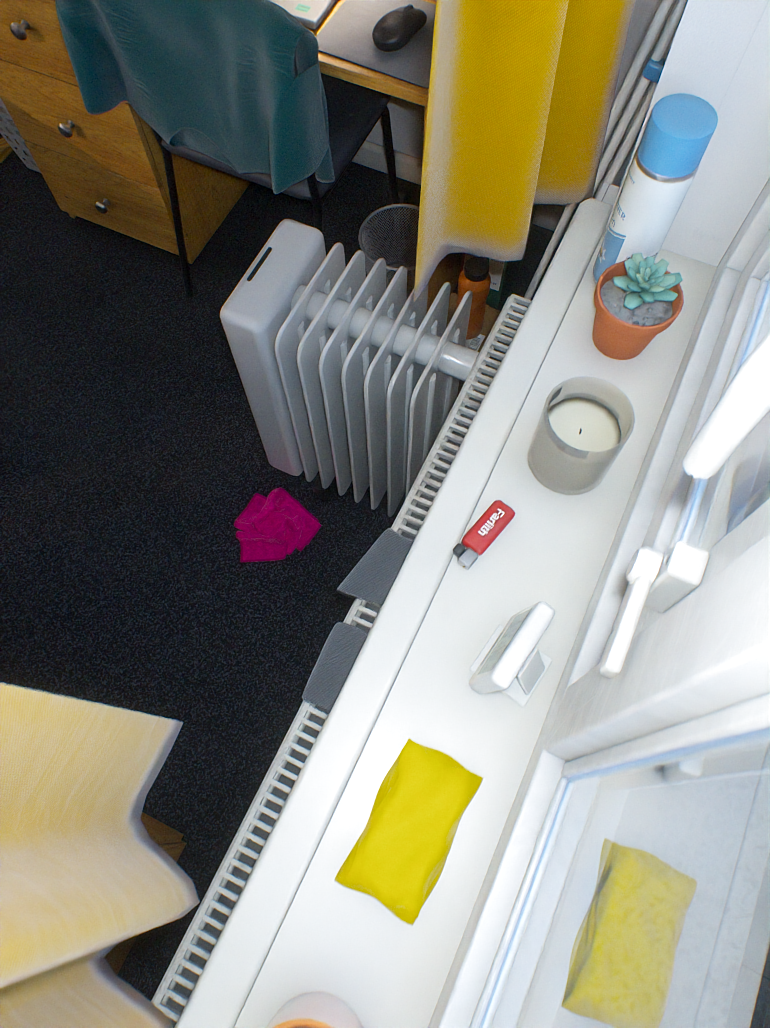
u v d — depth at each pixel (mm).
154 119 1398
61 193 1940
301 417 1407
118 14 1229
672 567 396
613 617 606
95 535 1689
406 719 629
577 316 789
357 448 1411
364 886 564
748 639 247
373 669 646
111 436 1788
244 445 1775
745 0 587
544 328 784
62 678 1564
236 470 1749
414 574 679
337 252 1239
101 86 1360
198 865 1422
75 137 1705
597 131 739
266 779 773
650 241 723
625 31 652
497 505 692
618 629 408
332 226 2036
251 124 1311
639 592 414
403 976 557
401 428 1317
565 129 735
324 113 1277
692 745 320
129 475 1747
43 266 1992
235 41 1170
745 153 690
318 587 1635
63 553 1673
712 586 313
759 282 669
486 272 1580
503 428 737
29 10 1424
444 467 913
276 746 1506
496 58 605
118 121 1589
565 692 579
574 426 676
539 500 707
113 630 1603
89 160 1759
